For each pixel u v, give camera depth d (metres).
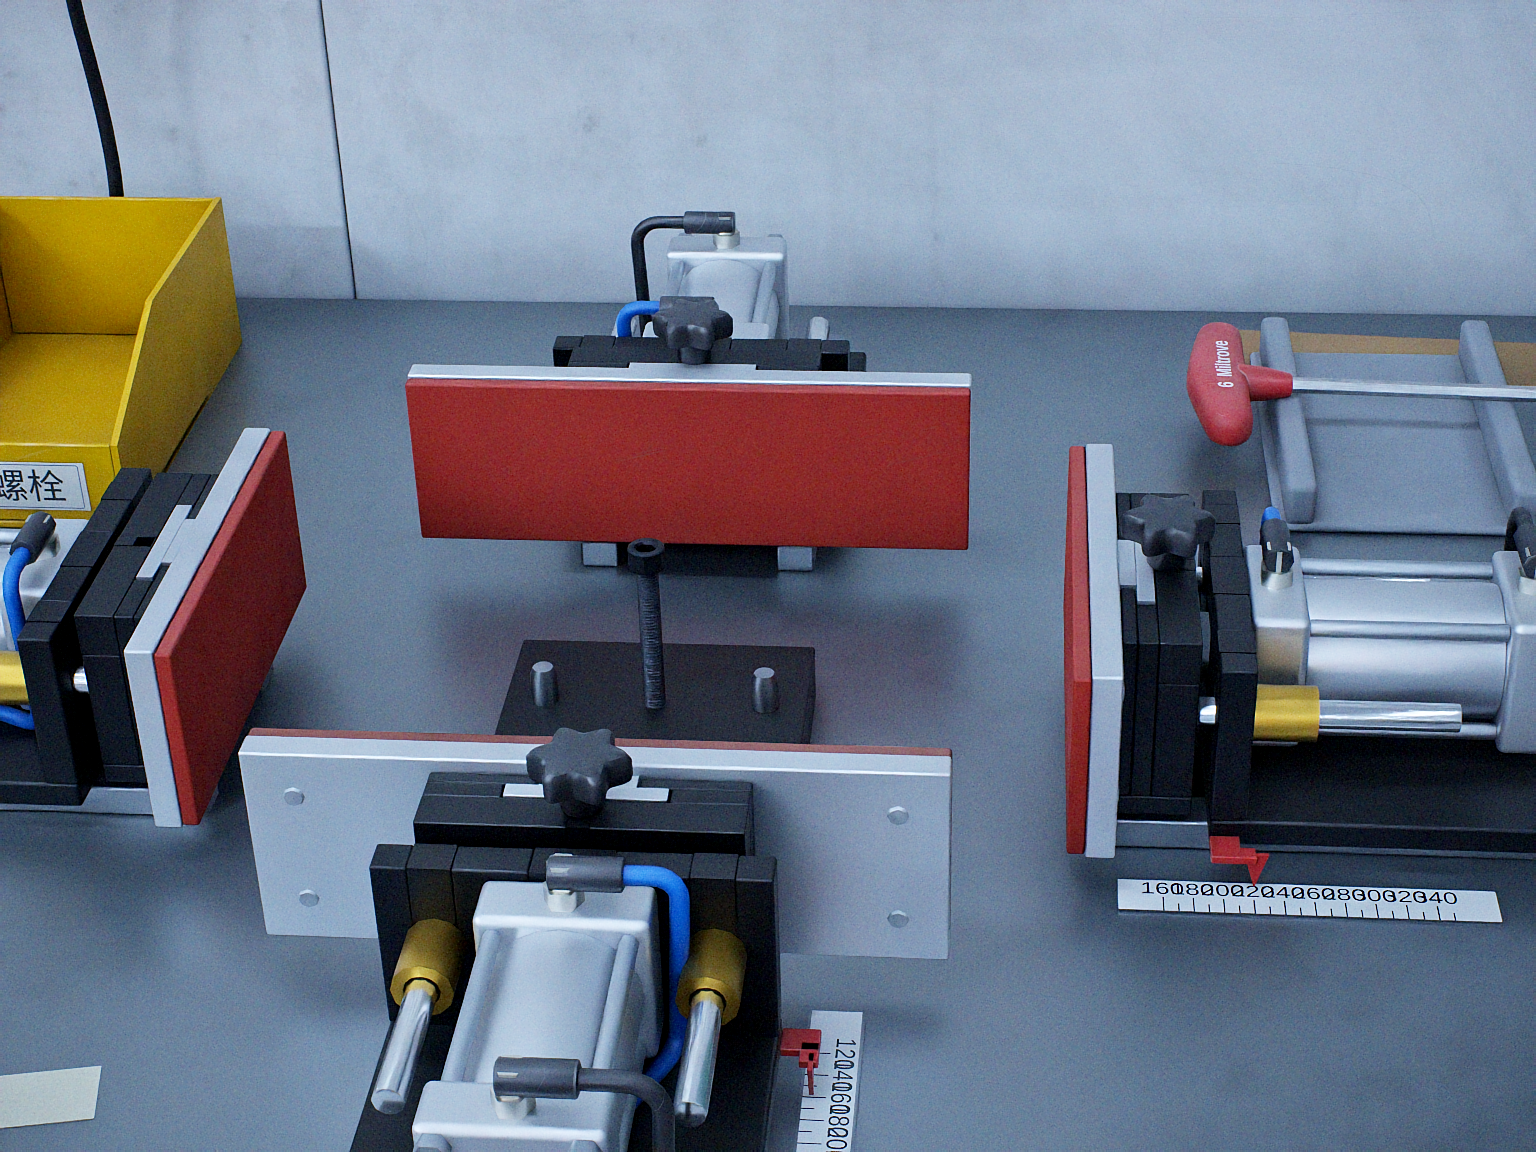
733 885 0.769
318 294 1.313
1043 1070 0.815
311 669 1.020
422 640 1.036
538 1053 0.713
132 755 0.925
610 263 1.290
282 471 0.996
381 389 1.222
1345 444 1.143
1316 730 0.873
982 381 1.212
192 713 0.892
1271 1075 0.810
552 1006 0.730
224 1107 0.811
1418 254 1.250
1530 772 0.904
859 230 1.269
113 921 0.891
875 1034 0.831
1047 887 0.892
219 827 0.934
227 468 0.972
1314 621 0.888
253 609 0.961
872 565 1.075
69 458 1.099
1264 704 0.874
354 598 1.064
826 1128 0.794
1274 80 1.212
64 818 0.942
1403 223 1.242
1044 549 1.082
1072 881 0.895
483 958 0.749
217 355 1.230
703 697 0.956
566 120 1.253
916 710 0.985
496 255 1.293
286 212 1.291
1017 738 0.968
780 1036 0.805
